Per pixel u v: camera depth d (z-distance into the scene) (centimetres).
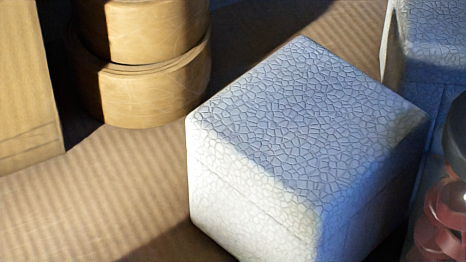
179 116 57.3
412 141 44.4
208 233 50.6
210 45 57.2
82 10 52.5
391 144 43.6
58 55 61.7
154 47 53.2
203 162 46.0
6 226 51.5
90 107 56.9
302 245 43.2
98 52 54.3
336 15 64.6
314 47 48.4
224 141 43.8
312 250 42.9
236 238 48.2
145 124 56.6
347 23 64.0
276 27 63.6
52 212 52.3
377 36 63.0
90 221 51.8
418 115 45.0
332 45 62.3
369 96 45.9
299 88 46.2
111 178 54.1
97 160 55.1
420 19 50.1
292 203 41.6
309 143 43.6
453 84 50.5
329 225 41.9
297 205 41.4
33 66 49.0
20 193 53.2
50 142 54.0
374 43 62.5
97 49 54.1
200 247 50.6
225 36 62.9
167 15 51.7
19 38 47.1
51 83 50.7
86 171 54.4
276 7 65.1
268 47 62.2
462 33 49.3
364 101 45.6
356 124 44.5
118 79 53.6
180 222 51.8
